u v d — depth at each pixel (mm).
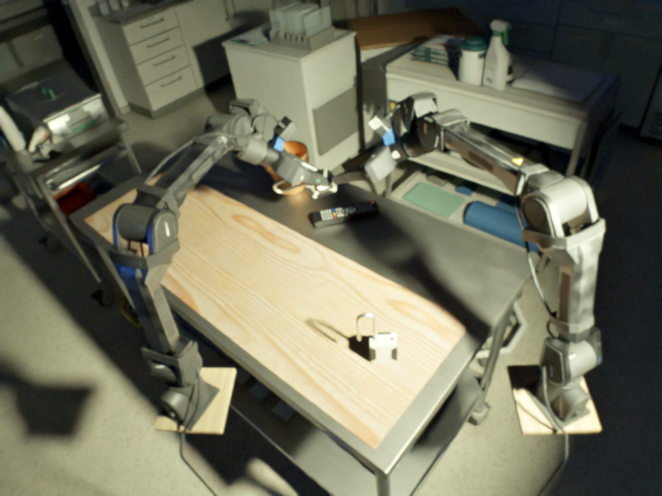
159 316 722
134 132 3895
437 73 1952
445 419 1436
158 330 736
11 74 5571
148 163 3460
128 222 667
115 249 687
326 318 1034
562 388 749
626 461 1529
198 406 825
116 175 3384
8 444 1829
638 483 1468
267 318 1052
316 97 2485
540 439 1634
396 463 802
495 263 1104
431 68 1998
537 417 798
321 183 1035
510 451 1616
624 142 2998
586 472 1524
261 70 2538
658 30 2526
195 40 3931
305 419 1490
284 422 1489
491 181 1982
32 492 1667
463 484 1553
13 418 1923
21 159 1903
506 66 1696
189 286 1156
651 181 2661
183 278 1180
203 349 1744
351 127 2792
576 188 624
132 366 2078
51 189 1960
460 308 1016
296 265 1171
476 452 1630
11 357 2185
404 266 1131
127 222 668
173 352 776
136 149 3655
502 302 1015
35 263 2717
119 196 1511
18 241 2908
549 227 617
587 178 1792
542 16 2937
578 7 2755
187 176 735
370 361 939
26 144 2011
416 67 2023
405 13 3036
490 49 1692
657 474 1479
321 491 1590
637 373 1772
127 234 675
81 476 1705
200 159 765
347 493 1301
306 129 2581
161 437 1803
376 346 891
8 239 2939
